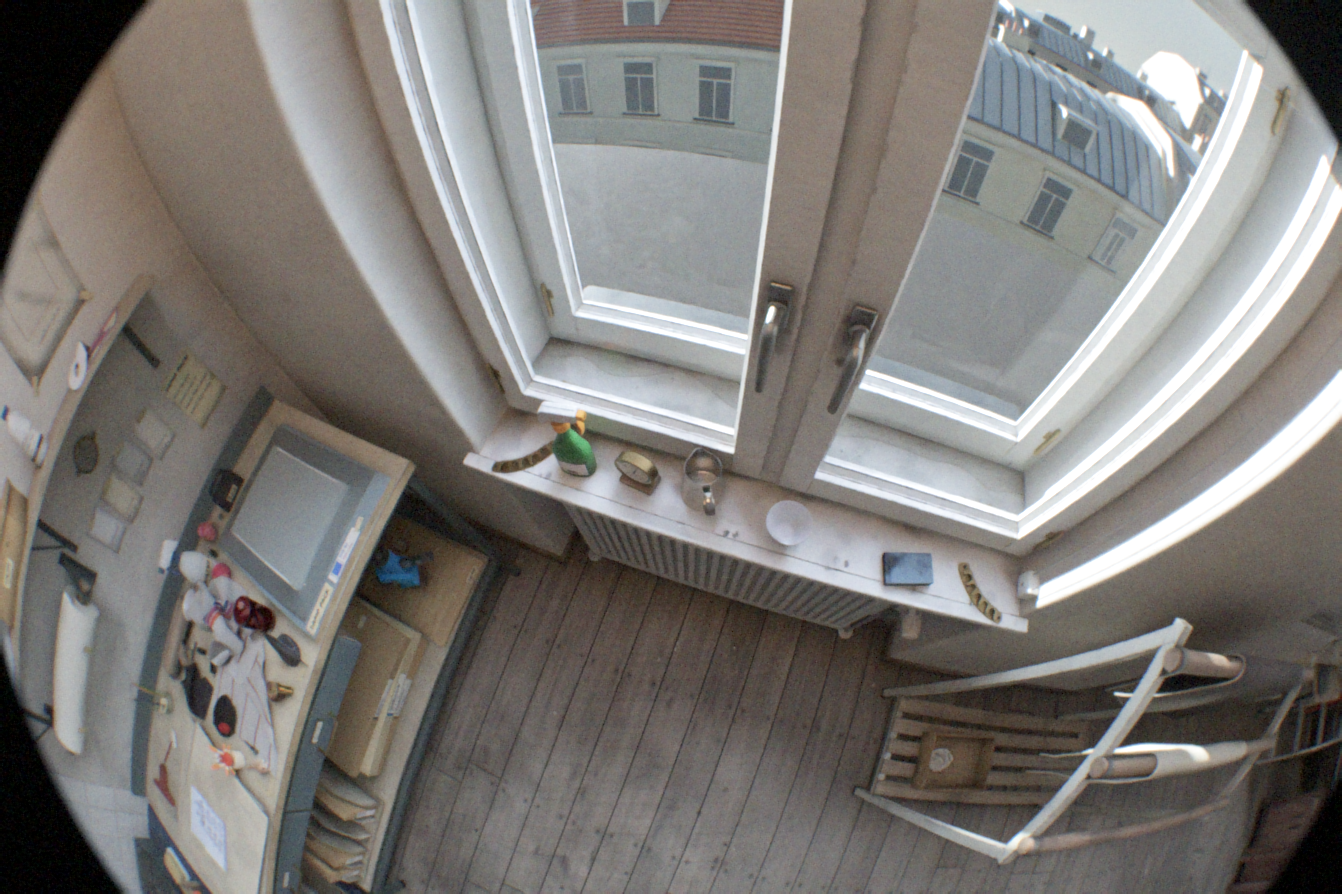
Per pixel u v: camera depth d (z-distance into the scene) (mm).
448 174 520
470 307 744
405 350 697
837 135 340
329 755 999
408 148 454
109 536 472
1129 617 668
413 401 881
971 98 274
